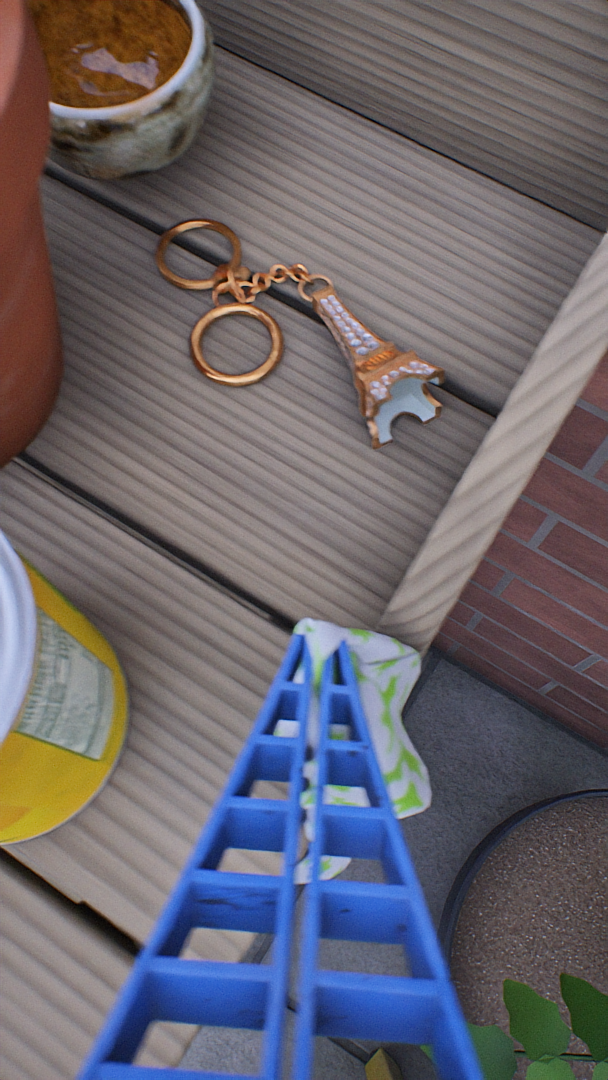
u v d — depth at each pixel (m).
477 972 0.788
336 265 0.330
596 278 0.233
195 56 0.296
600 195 0.318
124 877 0.259
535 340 0.319
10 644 0.180
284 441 0.306
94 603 0.287
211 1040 1.000
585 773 1.095
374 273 0.329
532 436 0.239
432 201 0.340
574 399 0.237
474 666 1.120
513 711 1.121
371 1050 0.995
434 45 0.304
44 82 0.206
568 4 0.265
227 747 0.271
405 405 0.306
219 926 0.137
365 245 0.333
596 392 0.498
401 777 0.197
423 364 0.290
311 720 0.180
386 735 0.178
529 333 0.320
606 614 0.749
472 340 0.319
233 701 0.276
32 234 0.232
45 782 0.215
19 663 0.179
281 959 0.120
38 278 0.248
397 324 0.321
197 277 0.329
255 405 0.311
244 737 0.272
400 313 0.323
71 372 0.316
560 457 0.579
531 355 0.317
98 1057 0.109
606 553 0.656
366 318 0.322
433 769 1.098
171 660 0.280
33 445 0.306
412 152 0.348
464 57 0.301
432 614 0.249
